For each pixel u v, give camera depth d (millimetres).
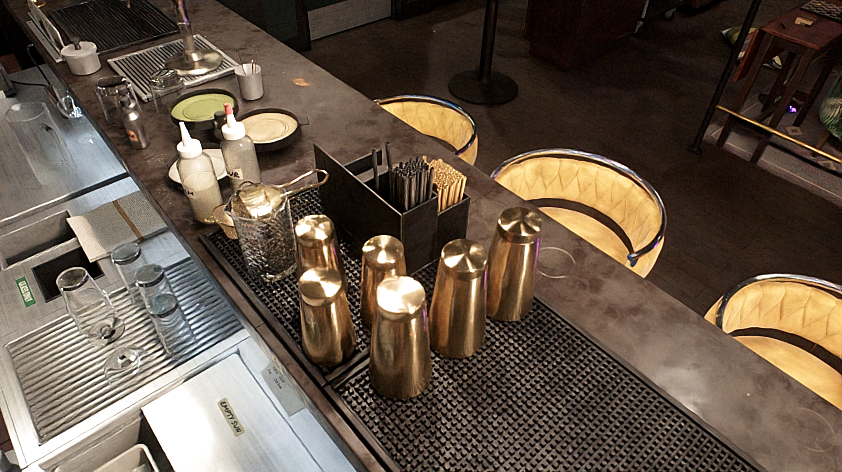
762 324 1149
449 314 745
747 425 736
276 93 1372
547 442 710
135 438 1060
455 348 785
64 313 1220
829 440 719
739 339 1175
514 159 1361
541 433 715
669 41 4244
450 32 4260
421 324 671
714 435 715
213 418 1025
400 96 1885
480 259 706
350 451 709
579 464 690
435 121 1916
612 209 1406
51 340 1168
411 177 785
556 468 685
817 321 1104
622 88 3656
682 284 2368
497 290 816
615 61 3954
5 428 1819
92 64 1429
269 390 1092
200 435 1000
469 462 690
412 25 4346
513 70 3808
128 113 1132
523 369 793
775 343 1163
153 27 1645
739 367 804
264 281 900
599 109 3444
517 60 3925
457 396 758
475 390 764
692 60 4006
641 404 754
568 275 936
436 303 756
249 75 1296
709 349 828
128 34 1609
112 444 1026
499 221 762
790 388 779
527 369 787
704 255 2502
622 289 915
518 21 4452
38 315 1214
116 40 1585
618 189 1365
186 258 1360
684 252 2514
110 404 1088
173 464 958
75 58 1391
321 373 782
